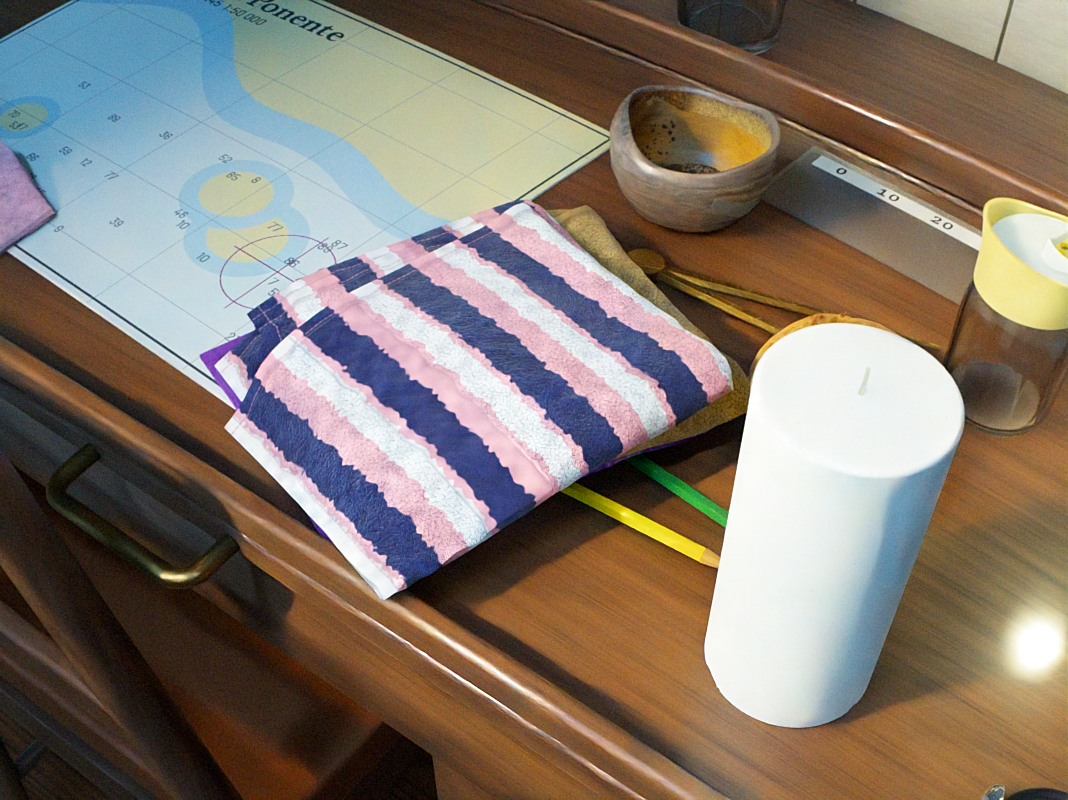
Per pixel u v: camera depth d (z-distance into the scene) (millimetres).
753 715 535
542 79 762
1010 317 553
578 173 713
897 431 410
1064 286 527
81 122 743
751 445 431
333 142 725
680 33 741
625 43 770
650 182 634
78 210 698
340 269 619
